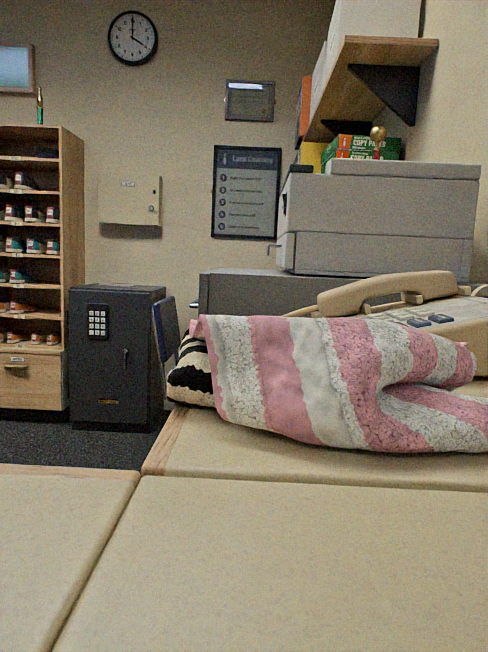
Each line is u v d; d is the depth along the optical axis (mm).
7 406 2707
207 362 293
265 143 2846
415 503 197
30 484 198
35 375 2676
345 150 1563
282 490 203
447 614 135
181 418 285
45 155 2577
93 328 2548
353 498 199
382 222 874
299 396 246
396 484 219
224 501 192
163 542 163
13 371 2675
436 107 1319
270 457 236
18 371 2674
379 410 243
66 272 2687
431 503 198
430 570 154
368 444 235
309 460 235
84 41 2776
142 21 2730
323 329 269
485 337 410
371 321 277
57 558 152
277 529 174
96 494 192
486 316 418
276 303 854
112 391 2612
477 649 123
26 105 2836
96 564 156
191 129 2841
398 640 125
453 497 204
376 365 247
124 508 189
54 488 196
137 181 2798
